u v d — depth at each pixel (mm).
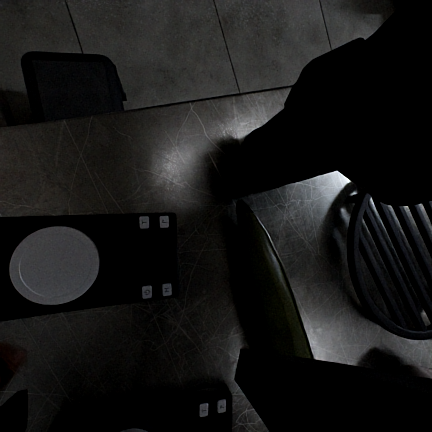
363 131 99
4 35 916
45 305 151
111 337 174
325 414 57
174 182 194
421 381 52
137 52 1061
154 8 1095
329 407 56
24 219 150
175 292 176
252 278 184
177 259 178
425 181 109
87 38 1001
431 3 101
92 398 168
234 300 204
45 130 168
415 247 250
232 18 1214
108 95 757
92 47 1005
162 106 194
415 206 252
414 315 243
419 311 270
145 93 1062
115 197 180
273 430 65
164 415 169
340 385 55
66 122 172
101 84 752
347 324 239
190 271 194
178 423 171
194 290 194
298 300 223
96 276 155
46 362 161
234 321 203
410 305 242
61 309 153
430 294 276
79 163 173
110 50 1026
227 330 201
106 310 174
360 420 52
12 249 147
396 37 99
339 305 237
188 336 190
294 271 223
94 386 169
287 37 1312
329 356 230
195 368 191
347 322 239
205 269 198
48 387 161
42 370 160
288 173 192
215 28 1183
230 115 212
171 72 1103
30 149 165
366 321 246
